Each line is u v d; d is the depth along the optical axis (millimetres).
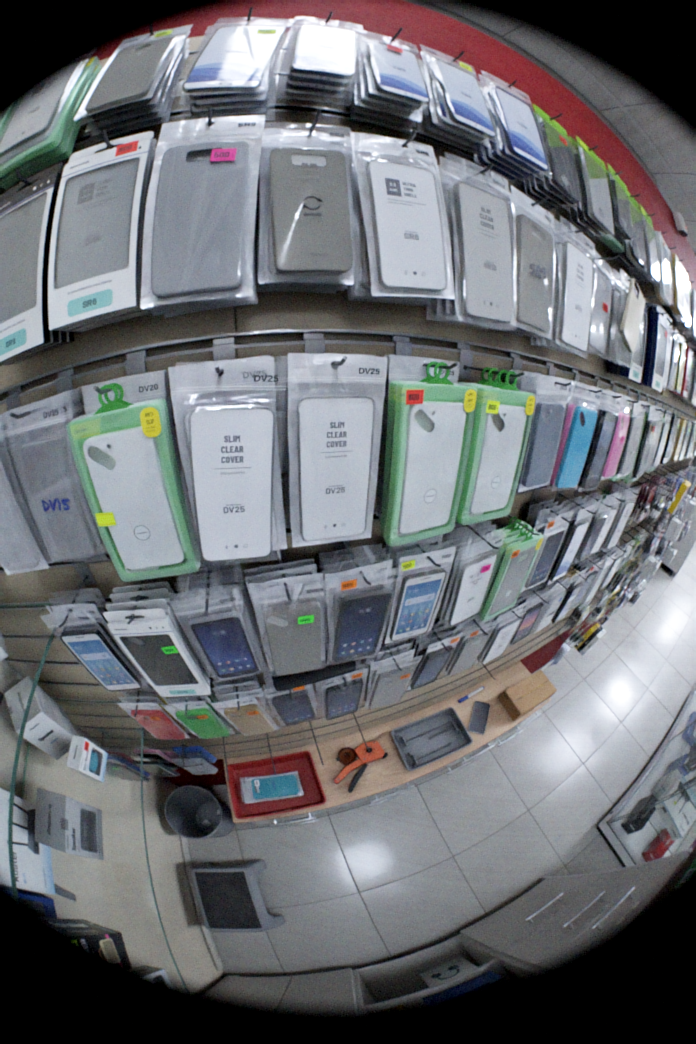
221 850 680
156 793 729
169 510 269
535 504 548
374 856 712
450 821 833
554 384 371
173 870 447
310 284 246
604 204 207
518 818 754
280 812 616
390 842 774
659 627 1554
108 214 125
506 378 313
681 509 1146
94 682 454
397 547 438
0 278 103
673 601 1744
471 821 810
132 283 166
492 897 388
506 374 319
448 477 354
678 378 491
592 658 1524
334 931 334
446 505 374
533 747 1098
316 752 859
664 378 466
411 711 957
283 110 149
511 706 915
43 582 330
